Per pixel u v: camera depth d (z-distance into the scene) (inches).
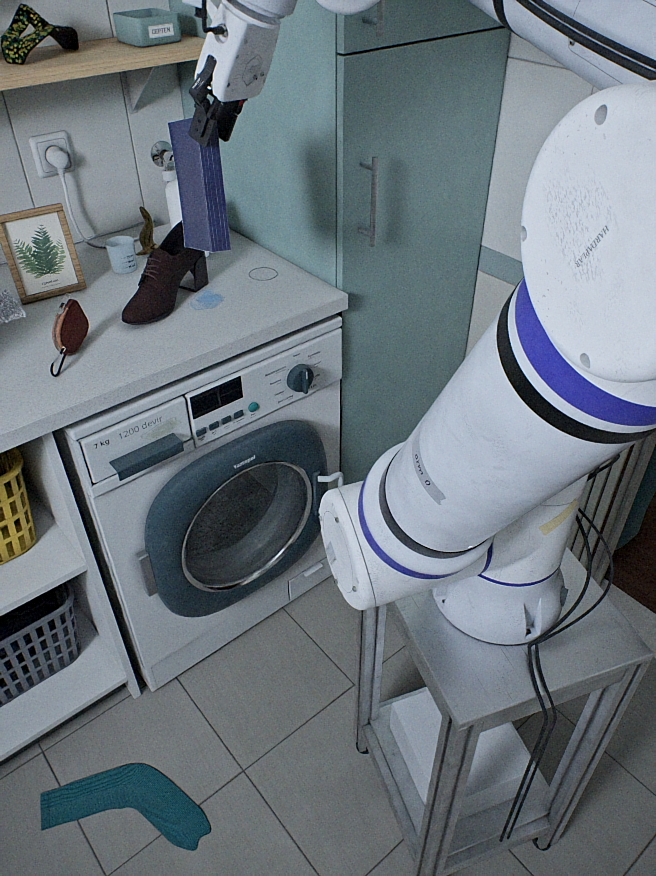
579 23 18.85
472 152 57.63
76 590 66.53
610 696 40.92
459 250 63.08
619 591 75.78
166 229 65.26
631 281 11.75
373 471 30.29
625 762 61.48
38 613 65.15
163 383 47.52
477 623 38.58
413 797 53.56
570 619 40.31
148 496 52.81
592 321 12.93
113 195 63.14
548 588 38.12
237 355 52.18
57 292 54.76
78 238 63.01
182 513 53.38
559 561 37.17
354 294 56.91
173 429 50.61
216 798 59.21
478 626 38.63
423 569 29.09
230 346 49.78
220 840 56.65
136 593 57.40
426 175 55.45
